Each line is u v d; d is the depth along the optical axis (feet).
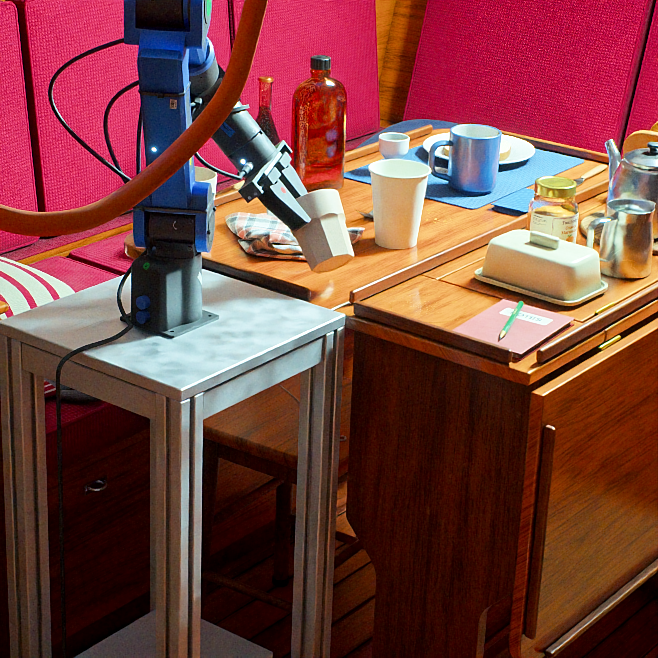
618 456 7.385
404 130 12.100
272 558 10.046
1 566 8.530
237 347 6.710
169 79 6.300
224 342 6.752
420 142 9.673
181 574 6.627
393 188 7.813
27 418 6.968
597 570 7.531
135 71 10.994
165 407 6.400
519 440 6.954
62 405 8.508
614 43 12.292
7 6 10.125
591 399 7.009
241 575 9.852
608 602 7.659
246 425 8.542
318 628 7.575
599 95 12.373
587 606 7.547
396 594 7.627
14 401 6.941
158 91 6.340
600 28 12.340
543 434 6.733
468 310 7.263
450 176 8.763
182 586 6.653
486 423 7.035
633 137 8.672
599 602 7.645
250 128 7.133
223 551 9.887
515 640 7.097
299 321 6.988
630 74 12.250
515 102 12.760
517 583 7.004
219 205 8.476
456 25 13.043
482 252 7.958
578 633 7.425
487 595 7.297
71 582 8.784
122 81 10.915
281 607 8.691
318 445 7.215
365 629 9.369
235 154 7.147
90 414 8.488
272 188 7.127
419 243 8.045
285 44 12.165
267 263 7.715
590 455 7.148
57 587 8.704
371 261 7.788
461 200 8.658
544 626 7.232
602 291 7.465
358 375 7.397
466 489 7.202
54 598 8.709
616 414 7.251
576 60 12.450
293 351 6.857
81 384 6.665
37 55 10.369
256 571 9.901
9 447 7.049
